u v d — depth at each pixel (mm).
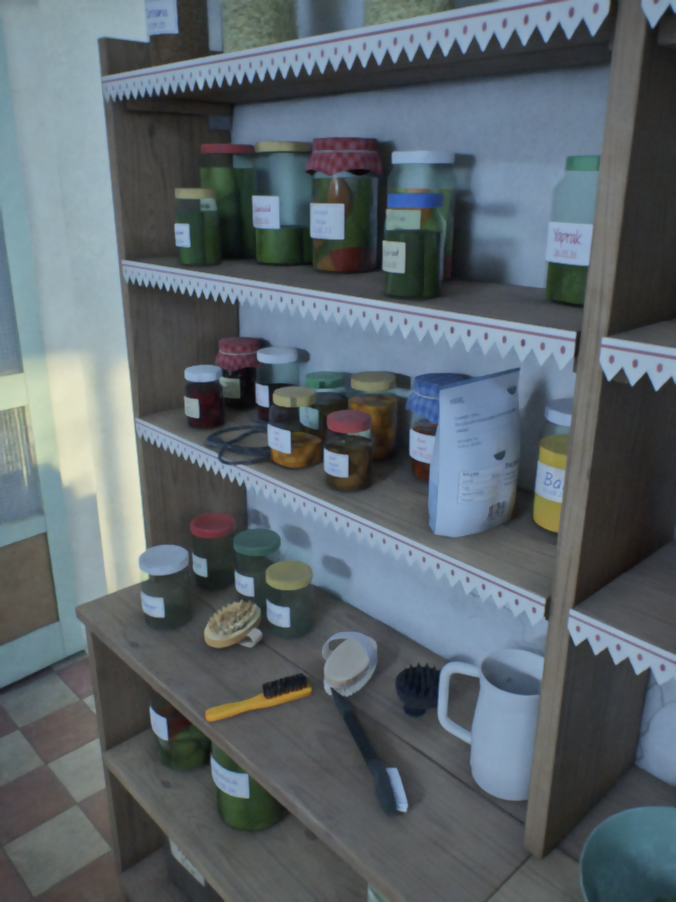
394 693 1221
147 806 1439
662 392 818
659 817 904
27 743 2239
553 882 894
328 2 1165
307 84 1094
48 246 2261
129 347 1391
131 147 1285
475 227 1064
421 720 1161
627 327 724
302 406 1141
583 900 872
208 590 1524
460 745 1110
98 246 2502
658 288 749
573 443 752
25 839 1915
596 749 956
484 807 1000
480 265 1073
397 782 1020
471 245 1076
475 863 918
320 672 1272
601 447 750
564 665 826
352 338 1300
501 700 967
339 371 1344
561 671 830
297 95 1242
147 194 1326
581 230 816
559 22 655
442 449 917
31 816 1984
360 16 1126
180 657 1310
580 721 895
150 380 1423
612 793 1024
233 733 1132
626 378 719
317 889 1266
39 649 2531
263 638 1366
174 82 1080
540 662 1029
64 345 2372
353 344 1302
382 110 1137
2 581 2386
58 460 2419
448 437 909
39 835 1927
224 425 1375
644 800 1013
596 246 687
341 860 1320
